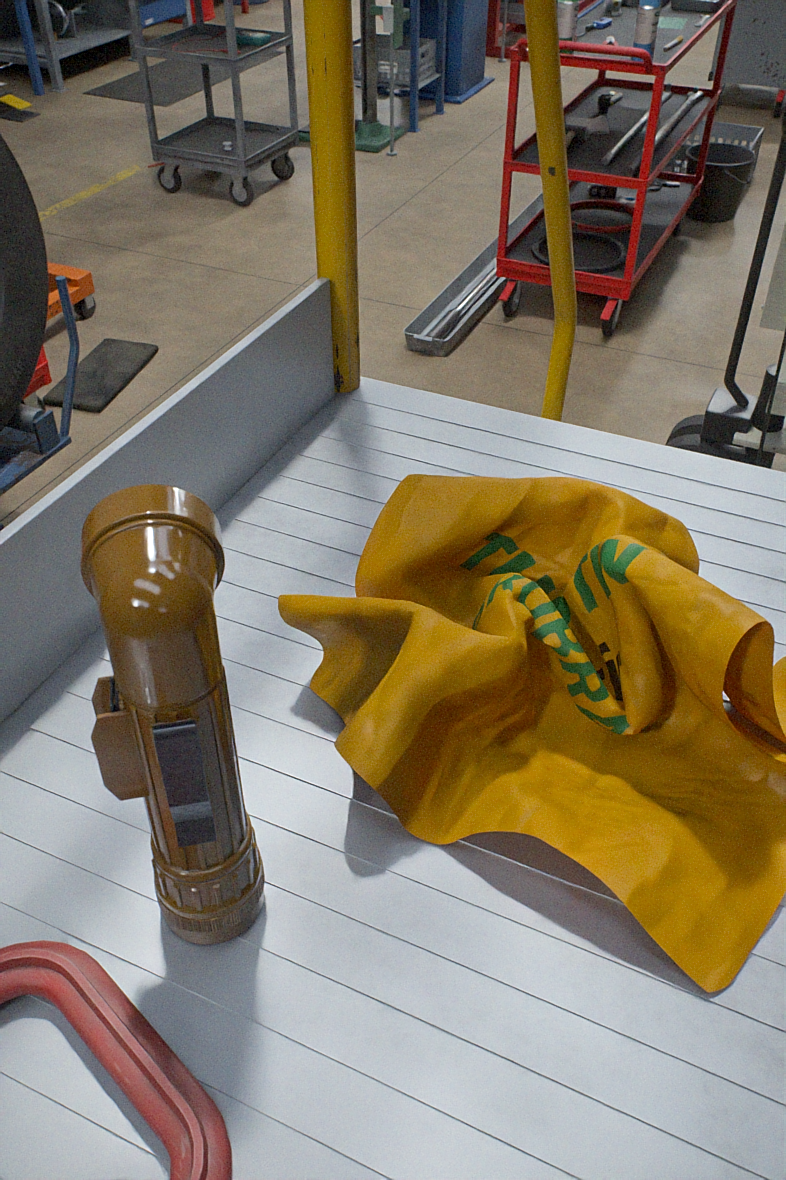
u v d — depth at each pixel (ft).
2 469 7.556
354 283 2.577
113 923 1.534
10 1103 1.338
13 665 1.824
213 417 2.208
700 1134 1.305
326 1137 1.301
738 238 14.596
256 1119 1.321
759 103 19.625
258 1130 1.311
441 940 1.508
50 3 20.502
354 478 2.438
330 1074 1.363
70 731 1.821
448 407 2.691
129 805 1.696
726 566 2.178
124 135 18.228
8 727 1.833
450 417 2.646
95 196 15.912
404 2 19.305
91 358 11.677
